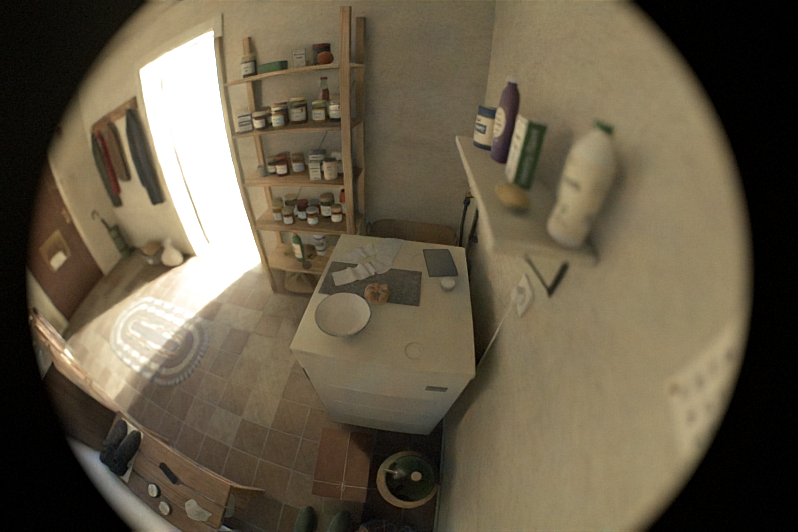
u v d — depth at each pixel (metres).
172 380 1.318
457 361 0.715
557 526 0.226
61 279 1.300
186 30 0.850
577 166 0.283
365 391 0.873
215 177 2.394
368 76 1.150
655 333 0.194
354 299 0.836
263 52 1.049
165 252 2.105
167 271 2.132
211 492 0.606
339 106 1.115
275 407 1.331
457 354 0.732
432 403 0.874
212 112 2.053
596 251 0.342
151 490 0.496
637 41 0.149
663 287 0.191
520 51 0.604
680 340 0.152
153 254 2.105
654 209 0.207
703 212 0.127
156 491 0.503
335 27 0.957
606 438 0.226
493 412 0.681
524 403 0.509
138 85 1.055
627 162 0.252
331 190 1.676
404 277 0.960
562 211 0.332
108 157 1.468
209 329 1.685
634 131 0.223
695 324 0.134
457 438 0.994
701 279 0.132
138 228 2.206
